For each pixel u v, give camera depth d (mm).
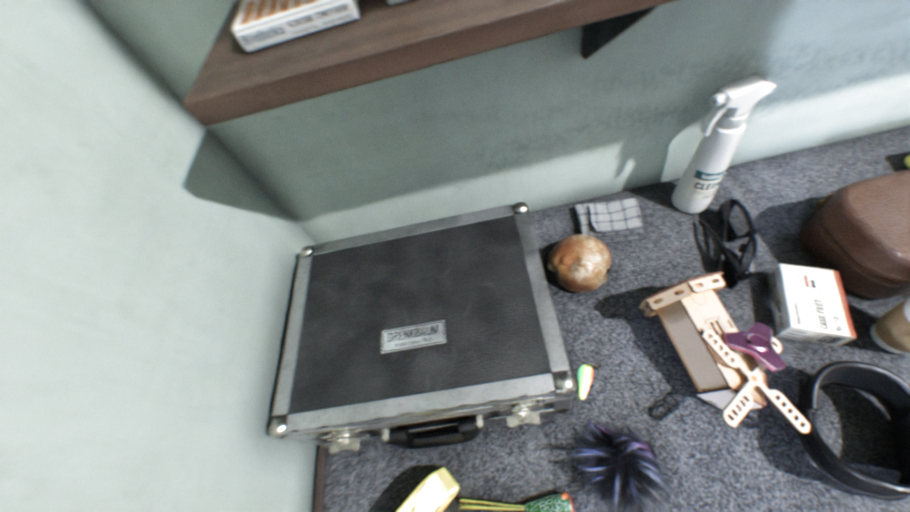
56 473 255
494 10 259
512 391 410
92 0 353
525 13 253
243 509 405
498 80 481
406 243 552
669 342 539
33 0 307
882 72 560
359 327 490
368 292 518
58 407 264
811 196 621
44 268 274
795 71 536
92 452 278
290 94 276
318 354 480
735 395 422
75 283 292
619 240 643
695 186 595
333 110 483
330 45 277
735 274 543
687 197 620
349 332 489
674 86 528
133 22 372
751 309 542
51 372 265
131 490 299
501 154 587
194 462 359
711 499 436
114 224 333
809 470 433
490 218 547
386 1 301
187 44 395
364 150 543
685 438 473
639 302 579
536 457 492
